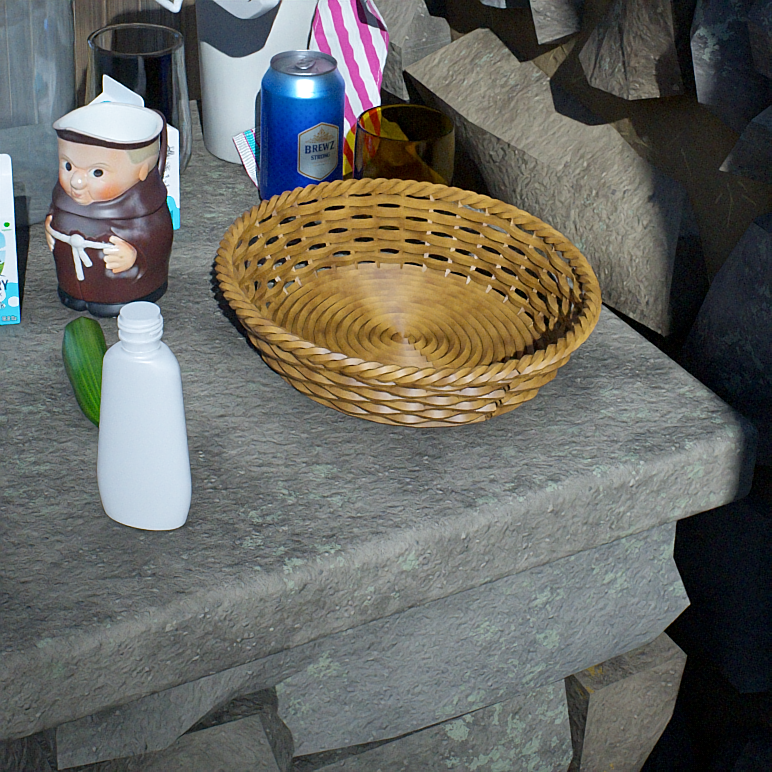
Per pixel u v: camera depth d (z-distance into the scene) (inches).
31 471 39.73
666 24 46.46
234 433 41.71
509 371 40.79
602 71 49.42
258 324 42.08
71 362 42.39
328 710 41.42
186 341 45.56
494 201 49.17
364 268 49.67
